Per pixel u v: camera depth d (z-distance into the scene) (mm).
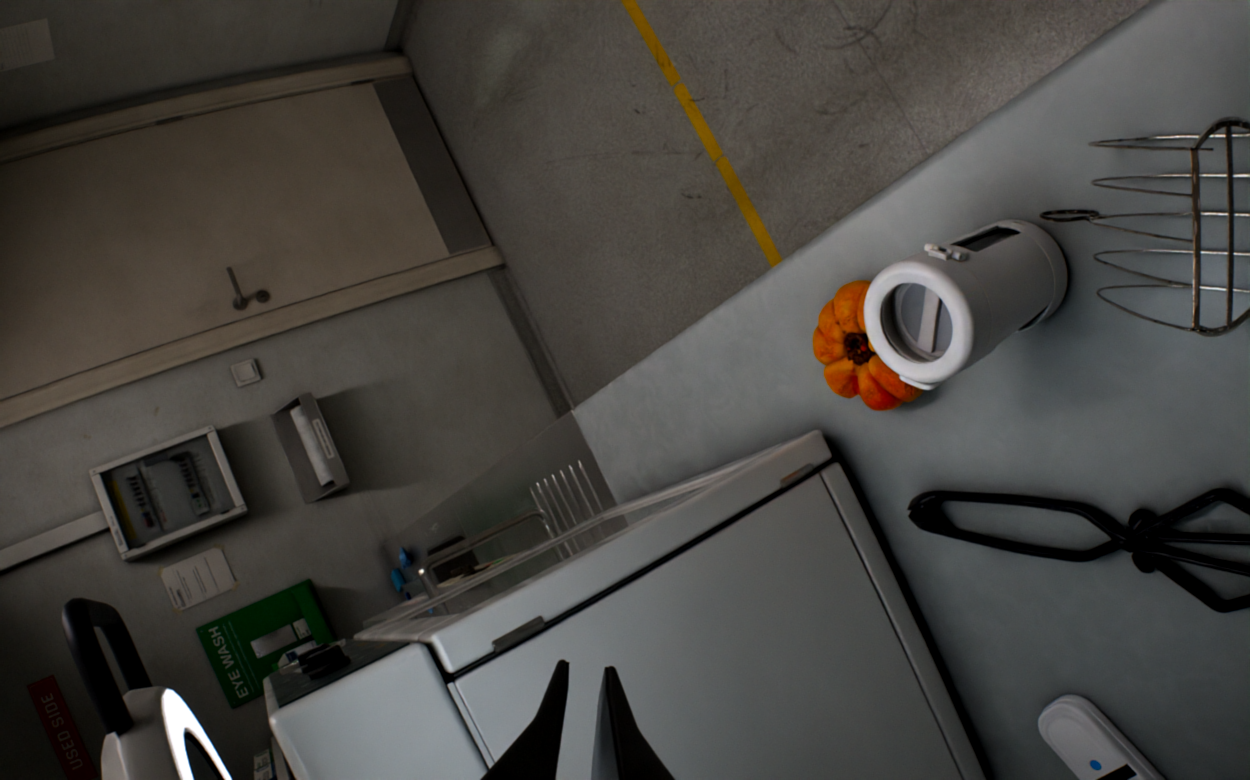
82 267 2384
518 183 2787
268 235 2712
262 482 2461
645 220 2263
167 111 2660
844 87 1550
